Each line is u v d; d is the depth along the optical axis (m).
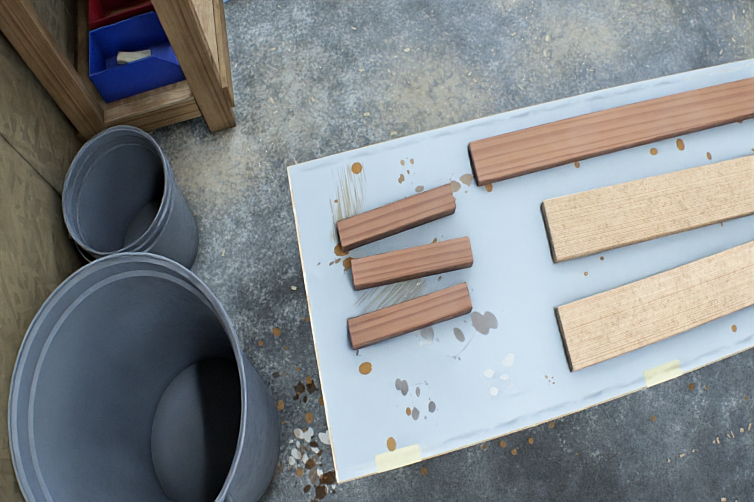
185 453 1.692
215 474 1.677
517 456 1.689
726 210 0.999
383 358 0.960
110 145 1.606
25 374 1.121
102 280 1.200
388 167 1.044
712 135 1.059
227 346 1.585
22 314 1.293
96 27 1.715
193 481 1.672
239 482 1.213
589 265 0.996
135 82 1.727
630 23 2.063
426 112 1.971
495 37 2.045
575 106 1.073
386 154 1.050
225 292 1.821
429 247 0.980
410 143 1.055
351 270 0.998
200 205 1.895
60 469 1.183
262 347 1.777
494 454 1.692
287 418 1.724
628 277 0.990
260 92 1.997
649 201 1.004
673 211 0.999
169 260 1.151
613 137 1.036
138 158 1.688
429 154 1.050
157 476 1.675
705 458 1.674
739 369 1.740
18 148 1.389
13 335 1.237
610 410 1.718
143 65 1.676
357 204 1.027
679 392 1.727
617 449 1.688
